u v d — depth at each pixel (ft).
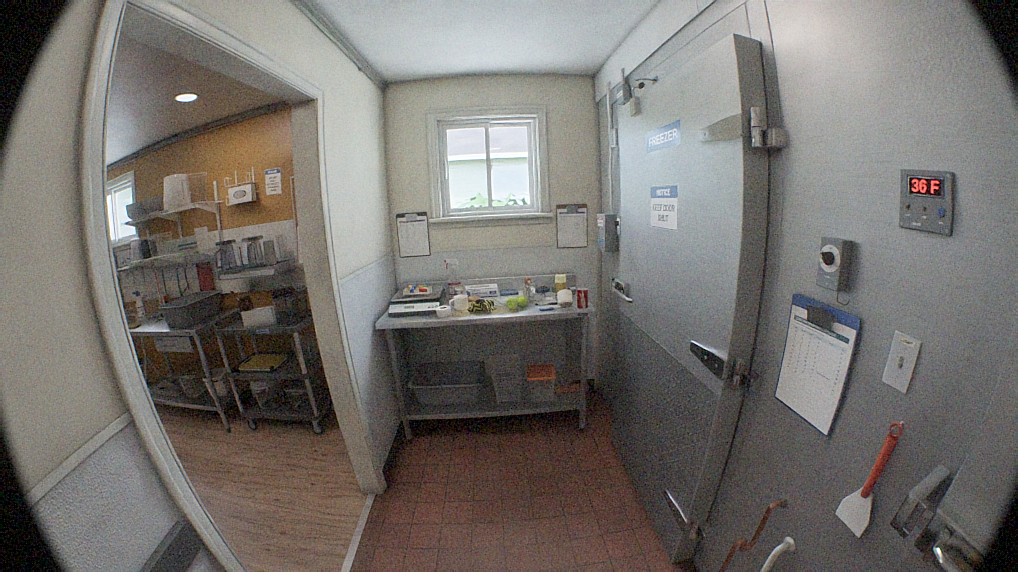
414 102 7.236
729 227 3.009
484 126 7.650
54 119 0.660
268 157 7.172
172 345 6.038
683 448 3.979
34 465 0.487
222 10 1.890
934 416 1.140
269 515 4.749
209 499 4.712
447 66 6.503
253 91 5.701
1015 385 0.498
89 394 1.012
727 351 3.142
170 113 5.116
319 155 4.272
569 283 8.413
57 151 0.742
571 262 8.433
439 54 5.852
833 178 1.995
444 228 8.003
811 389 2.303
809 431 2.307
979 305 0.877
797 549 2.137
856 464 1.740
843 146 1.833
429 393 7.219
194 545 1.478
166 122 5.480
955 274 1.052
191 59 1.983
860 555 1.430
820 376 2.209
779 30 2.118
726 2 2.662
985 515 0.469
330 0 3.406
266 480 5.611
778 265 2.752
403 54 5.636
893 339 1.538
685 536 3.817
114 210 6.931
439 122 7.506
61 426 0.749
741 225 2.828
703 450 3.509
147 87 3.604
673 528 4.056
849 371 1.940
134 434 1.310
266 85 3.162
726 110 2.766
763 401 2.967
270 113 6.903
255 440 6.826
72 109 0.774
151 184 6.824
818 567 1.814
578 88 7.435
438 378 8.267
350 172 5.476
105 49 0.857
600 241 7.464
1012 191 0.577
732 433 3.403
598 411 8.252
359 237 5.913
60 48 0.523
